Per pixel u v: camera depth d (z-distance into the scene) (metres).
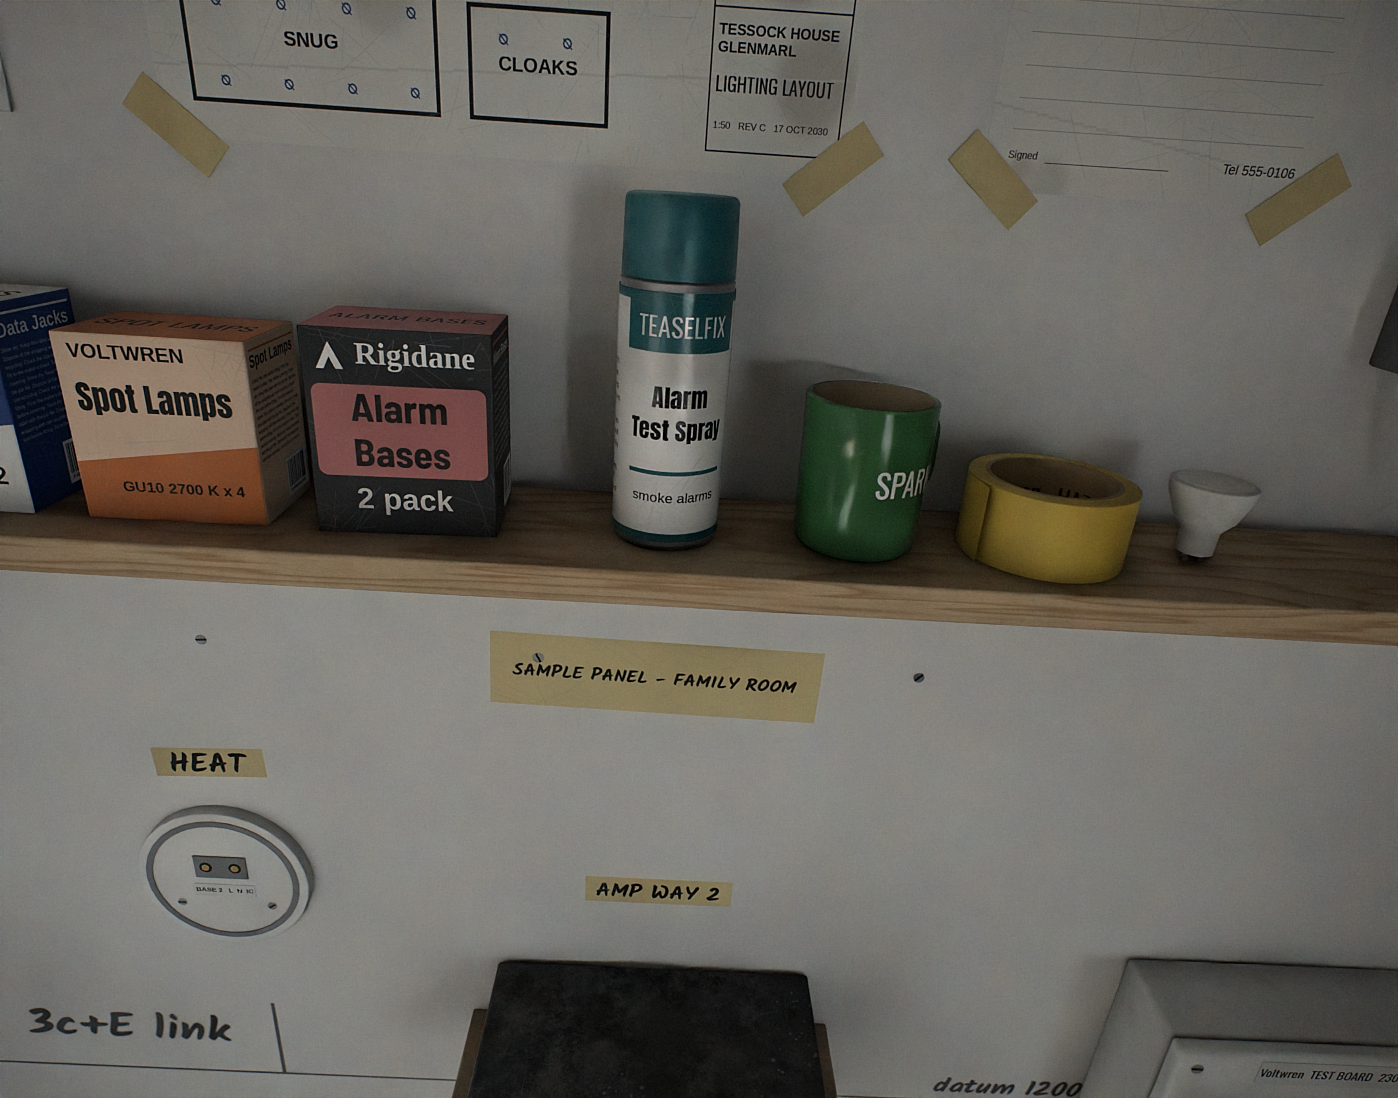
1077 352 0.595
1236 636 0.518
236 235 0.564
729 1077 0.551
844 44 0.521
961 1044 0.661
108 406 0.496
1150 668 0.531
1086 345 0.593
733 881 0.597
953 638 0.522
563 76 0.526
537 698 0.538
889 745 0.553
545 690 0.536
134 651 0.525
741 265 0.572
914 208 0.558
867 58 0.525
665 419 0.496
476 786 0.565
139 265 0.571
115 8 0.514
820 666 0.529
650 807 0.572
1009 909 0.607
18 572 0.504
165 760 0.556
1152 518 0.643
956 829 0.579
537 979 0.608
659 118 0.536
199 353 0.485
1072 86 0.530
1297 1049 0.564
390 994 0.639
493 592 0.505
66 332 0.479
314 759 0.556
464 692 0.537
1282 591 0.531
